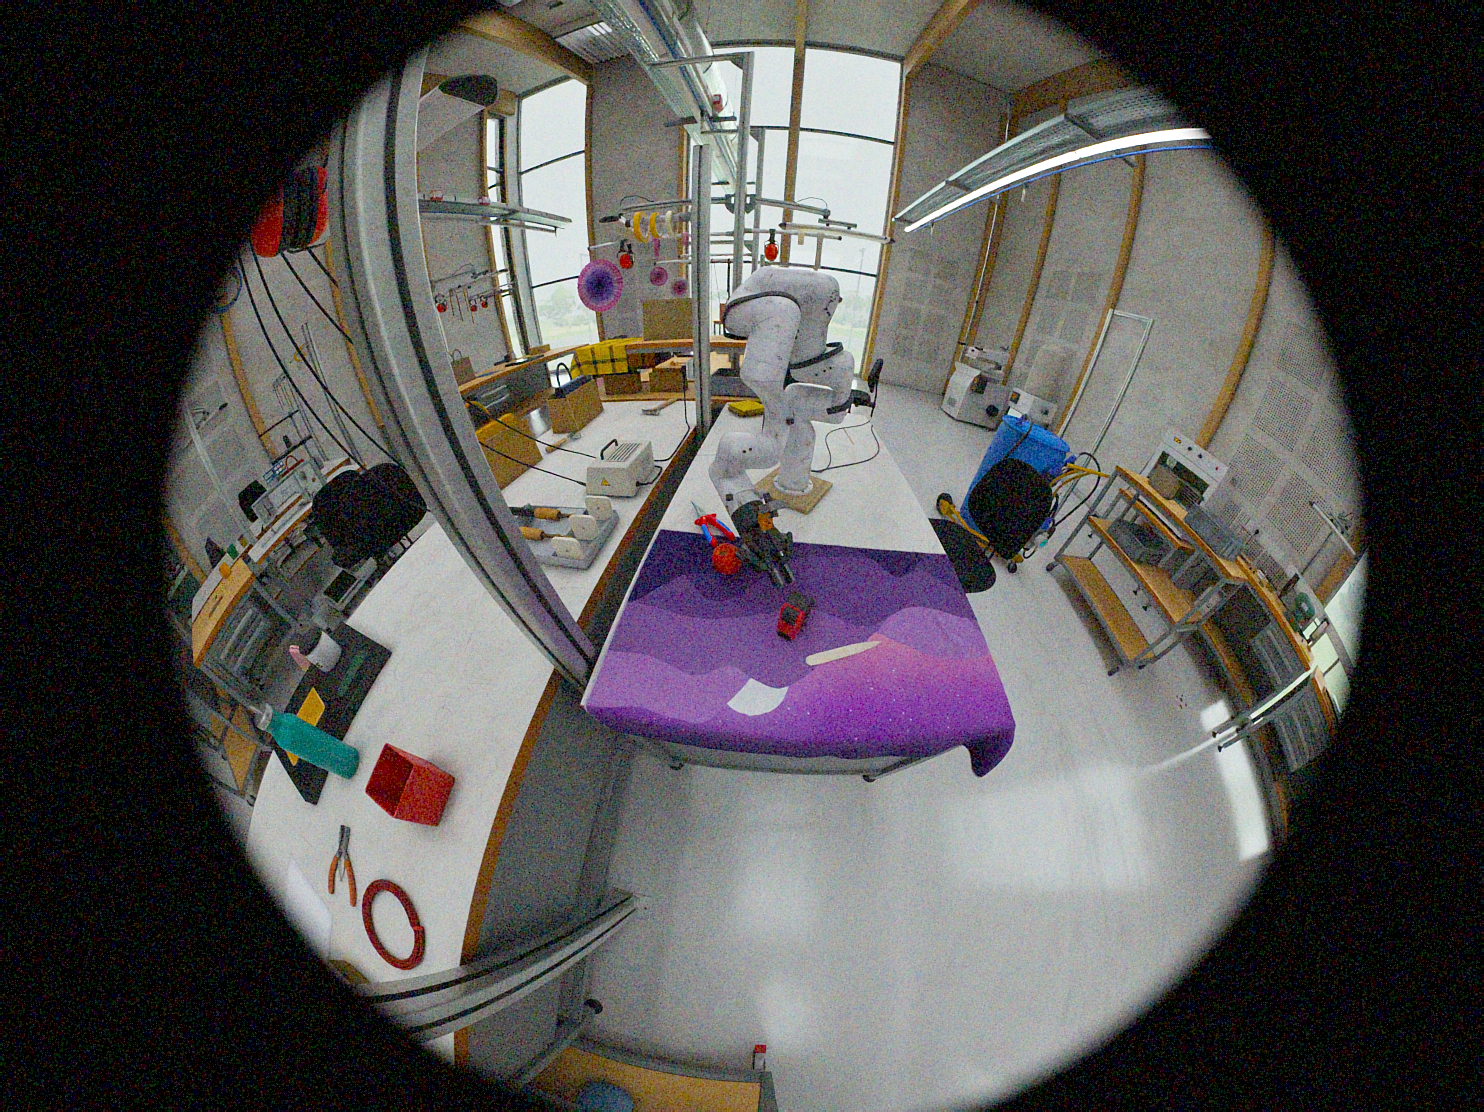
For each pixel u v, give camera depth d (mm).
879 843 777
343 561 867
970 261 4050
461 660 448
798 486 896
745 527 584
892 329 5329
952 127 2202
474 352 4075
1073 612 1555
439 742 327
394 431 160
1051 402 3152
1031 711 1100
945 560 746
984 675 504
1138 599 1643
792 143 2943
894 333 5379
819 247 1396
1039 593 1681
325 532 730
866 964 461
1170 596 944
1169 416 1547
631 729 486
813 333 569
